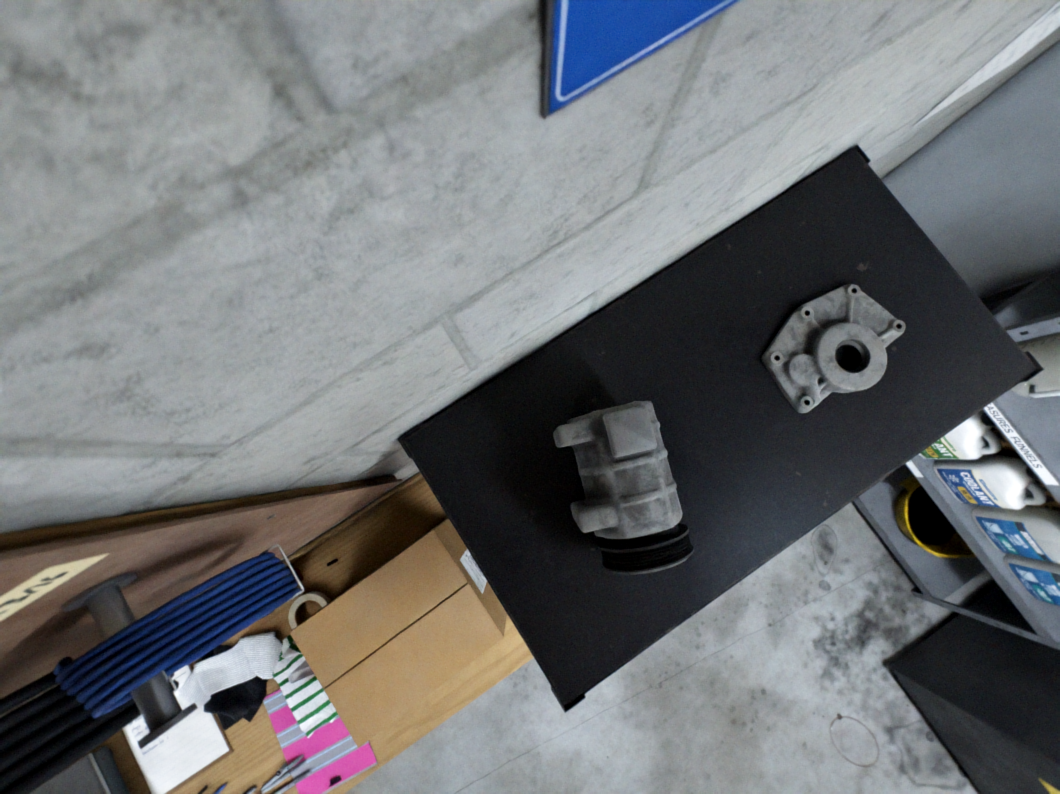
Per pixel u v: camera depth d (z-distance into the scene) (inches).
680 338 26.13
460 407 25.43
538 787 75.95
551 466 25.03
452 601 38.78
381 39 5.19
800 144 20.30
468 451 25.10
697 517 24.74
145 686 14.12
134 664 13.84
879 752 77.30
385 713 37.52
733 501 24.88
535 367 25.80
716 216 23.20
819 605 80.44
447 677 37.95
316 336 10.27
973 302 26.61
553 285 17.36
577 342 26.03
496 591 24.13
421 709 46.27
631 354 25.97
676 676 78.55
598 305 25.50
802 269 26.79
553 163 9.66
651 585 24.22
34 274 5.37
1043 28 30.04
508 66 6.64
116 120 4.41
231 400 10.60
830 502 24.93
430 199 8.30
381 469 31.76
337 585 47.84
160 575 17.92
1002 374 26.03
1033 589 58.73
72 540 10.69
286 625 47.24
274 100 5.09
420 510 48.99
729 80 11.08
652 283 26.57
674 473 25.06
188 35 4.16
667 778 76.36
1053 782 55.62
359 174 6.79
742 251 26.90
